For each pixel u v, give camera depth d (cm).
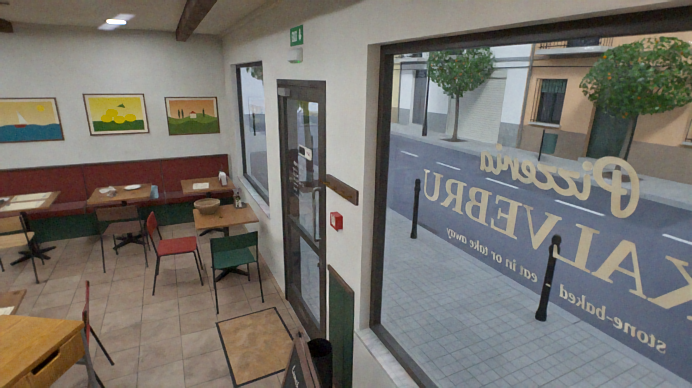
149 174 586.4
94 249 501.7
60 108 520.1
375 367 219.4
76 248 503.4
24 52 486.8
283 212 366.2
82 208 525.3
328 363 254.6
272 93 352.6
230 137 621.7
